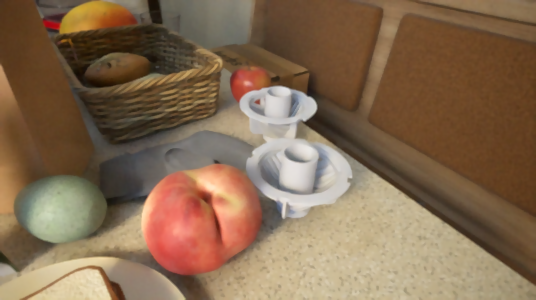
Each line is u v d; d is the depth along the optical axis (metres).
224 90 0.549
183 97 0.411
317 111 1.145
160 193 0.223
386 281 0.255
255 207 0.237
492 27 0.610
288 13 1.076
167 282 0.233
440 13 0.684
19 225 0.292
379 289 0.249
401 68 0.771
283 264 0.266
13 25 0.273
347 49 0.898
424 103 0.742
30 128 0.275
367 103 0.934
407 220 0.311
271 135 0.403
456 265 0.270
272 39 1.187
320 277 0.256
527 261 0.670
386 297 0.244
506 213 0.693
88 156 0.376
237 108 0.495
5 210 0.298
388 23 0.796
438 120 0.723
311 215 0.312
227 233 0.222
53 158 0.319
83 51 0.538
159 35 0.588
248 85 0.454
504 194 0.644
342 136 1.062
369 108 0.933
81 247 0.274
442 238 0.293
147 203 0.227
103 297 0.195
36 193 0.247
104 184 0.325
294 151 0.299
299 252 0.276
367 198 0.335
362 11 0.827
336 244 0.284
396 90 0.796
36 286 0.230
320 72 1.011
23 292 0.226
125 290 0.231
